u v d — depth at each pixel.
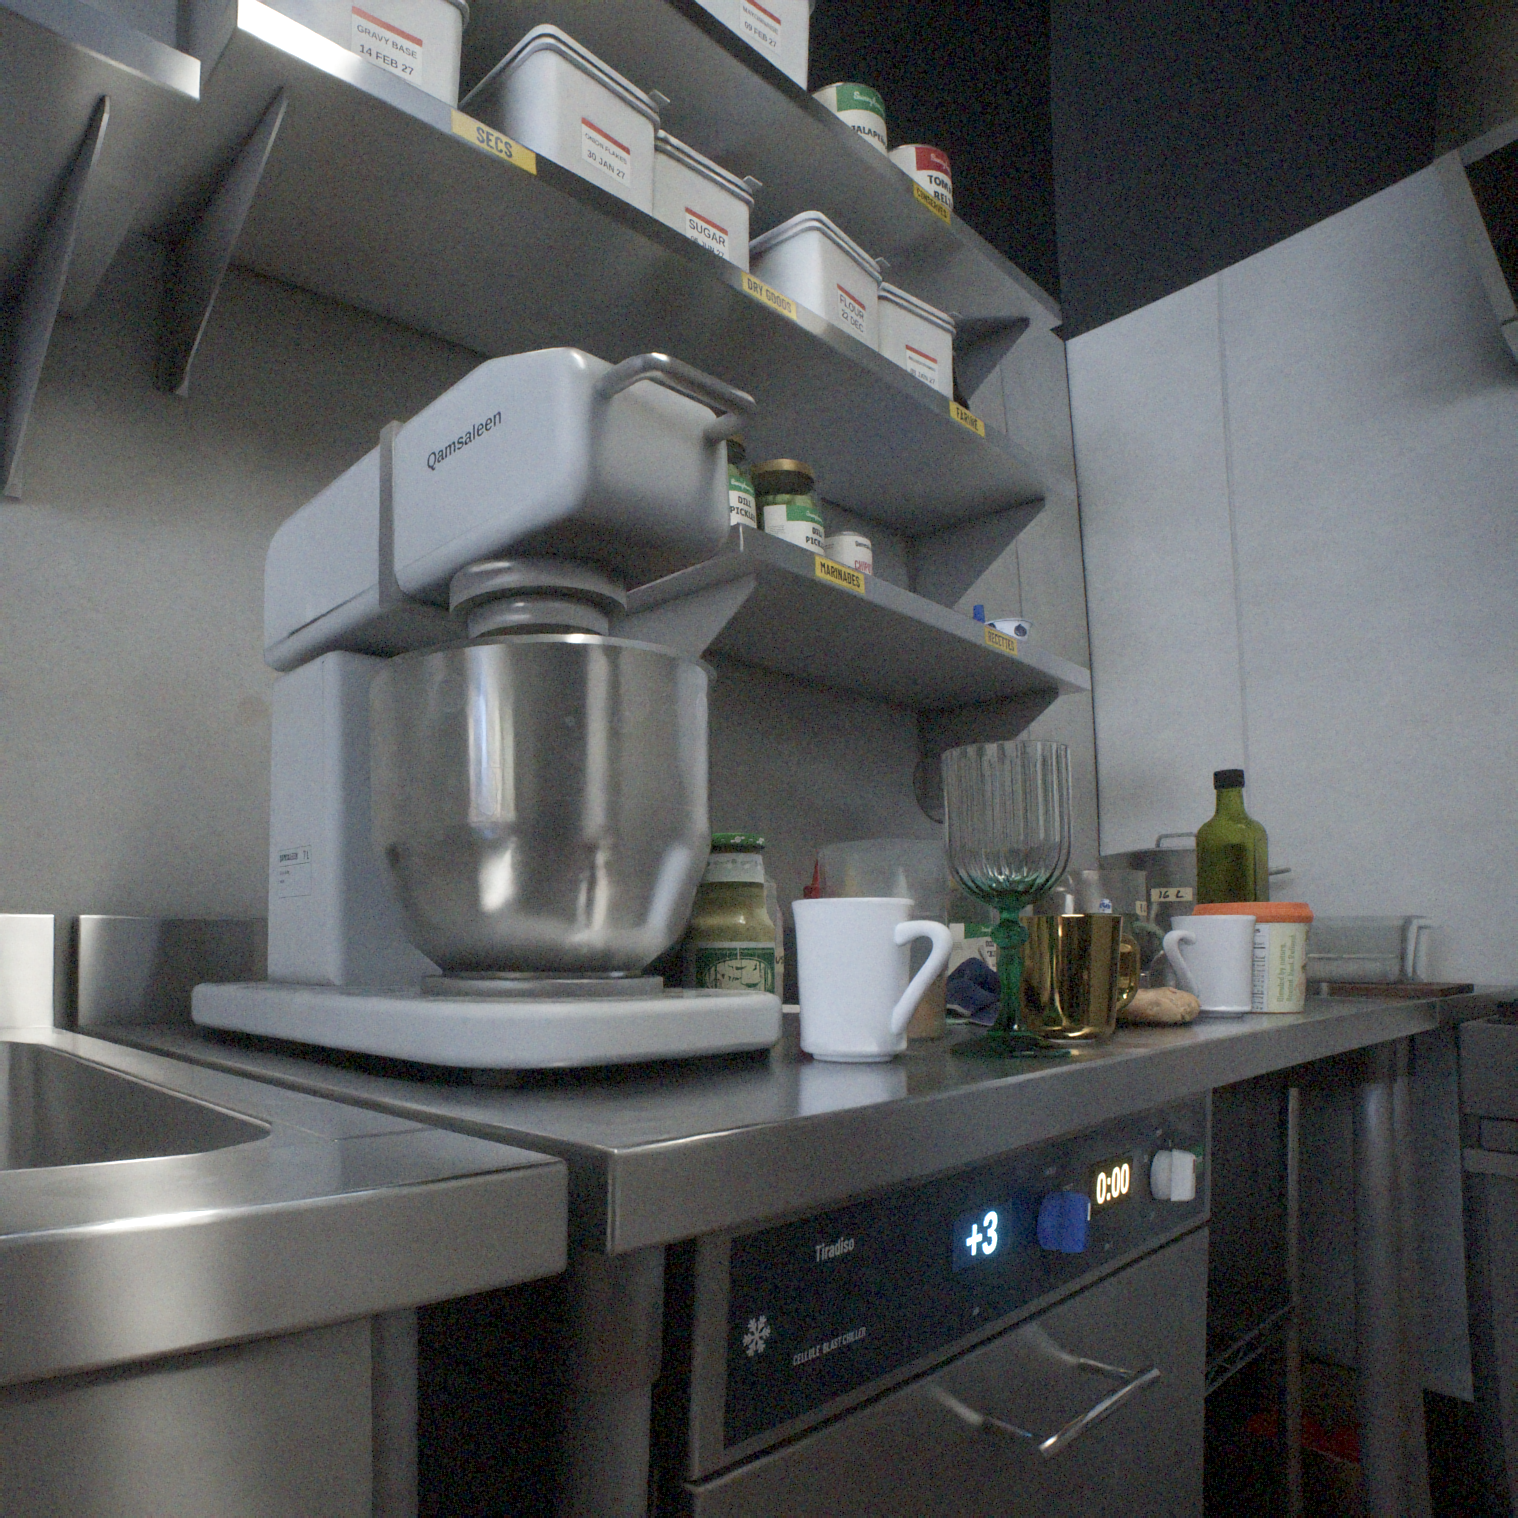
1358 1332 1.203
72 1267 0.250
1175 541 2.034
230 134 0.846
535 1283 0.525
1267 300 1.892
